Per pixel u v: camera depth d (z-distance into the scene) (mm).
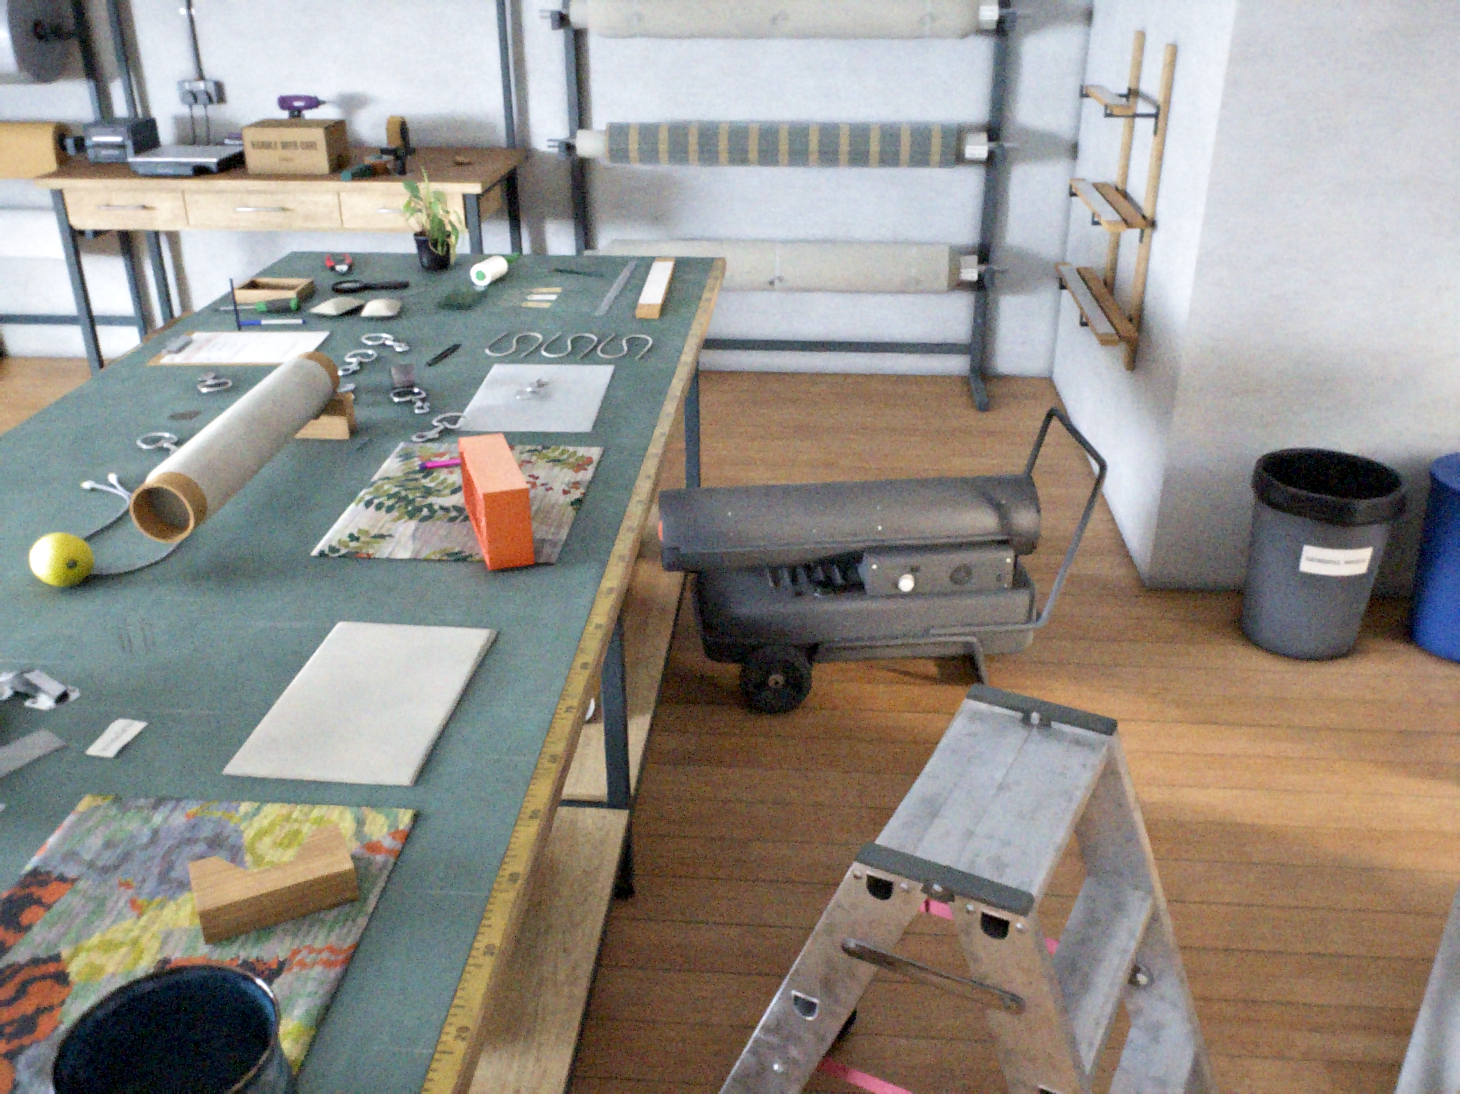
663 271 3328
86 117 5279
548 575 1870
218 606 1792
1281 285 3353
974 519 3168
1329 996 2354
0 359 5719
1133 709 3194
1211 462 3573
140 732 1520
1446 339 3379
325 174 4676
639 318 3029
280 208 4618
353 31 5053
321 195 4628
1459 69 3102
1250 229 3299
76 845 1333
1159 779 2939
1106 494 4318
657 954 2457
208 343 2861
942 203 5158
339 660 1657
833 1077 2197
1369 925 2517
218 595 1821
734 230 5269
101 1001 962
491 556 1869
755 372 5506
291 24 5060
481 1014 1135
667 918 2544
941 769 1694
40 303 5641
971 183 5116
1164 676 3329
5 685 1593
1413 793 2888
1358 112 3160
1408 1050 2033
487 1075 1930
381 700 1573
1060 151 5038
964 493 3183
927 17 4594
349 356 2757
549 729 1521
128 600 1809
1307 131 3188
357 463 2250
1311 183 3239
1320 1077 2192
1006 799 1637
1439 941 2477
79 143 5046
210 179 4603
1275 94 3158
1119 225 3700
